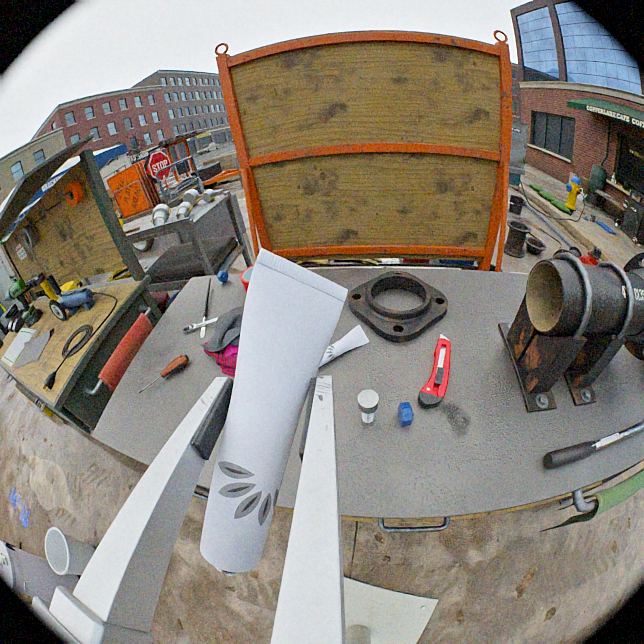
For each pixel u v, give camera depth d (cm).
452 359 46.5
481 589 57.0
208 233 214.6
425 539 81.7
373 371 47.3
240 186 563.2
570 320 26.5
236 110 82.5
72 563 46.8
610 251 218.7
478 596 54.8
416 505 29.7
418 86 68.8
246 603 65.8
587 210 337.1
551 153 505.8
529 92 476.9
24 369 58.8
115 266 83.2
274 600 67.7
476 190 95.3
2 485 75.3
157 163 268.9
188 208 125.1
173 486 5.4
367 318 54.6
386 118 81.6
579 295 25.0
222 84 73.0
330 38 57.3
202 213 126.6
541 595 41.2
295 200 114.1
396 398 42.7
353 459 36.3
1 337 216.1
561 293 34.9
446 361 44.4
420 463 34.1
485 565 65.1
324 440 6.4
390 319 53.2
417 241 119.9
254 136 92.9
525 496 26.0
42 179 46.0
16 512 63.9
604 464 23.2
